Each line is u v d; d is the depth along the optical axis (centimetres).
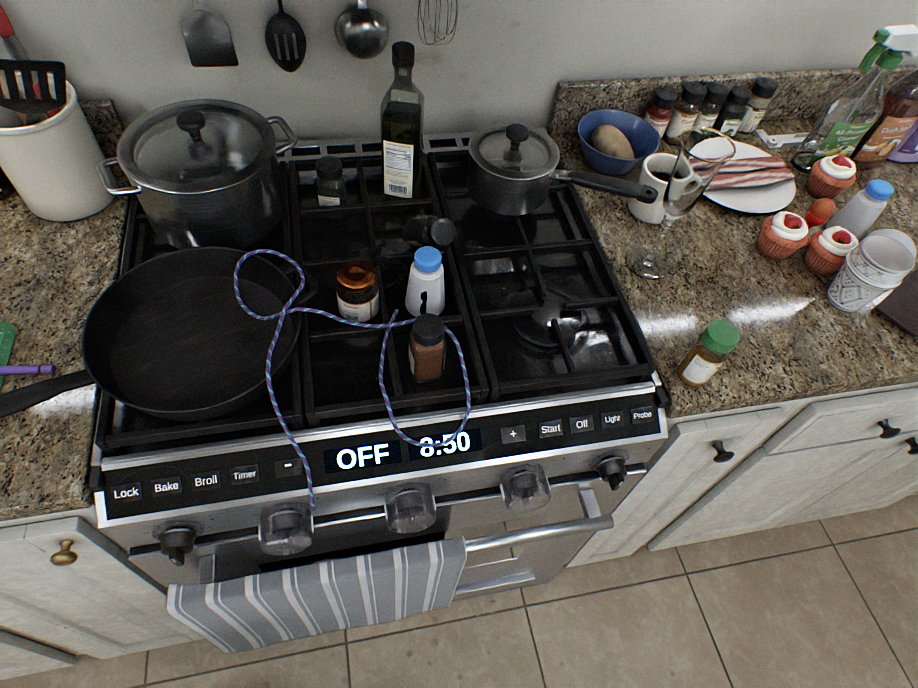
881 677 150.3
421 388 82.7
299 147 105.7
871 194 99.1
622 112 113.1
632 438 84.5
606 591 156.8
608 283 92.7
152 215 84.5
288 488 76.0
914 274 100.8
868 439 109.1
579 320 89.3
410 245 98.4
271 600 84.5
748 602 158.2
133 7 87.0
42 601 92.7
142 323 79.9
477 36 100.6
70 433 74.3
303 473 76.4
